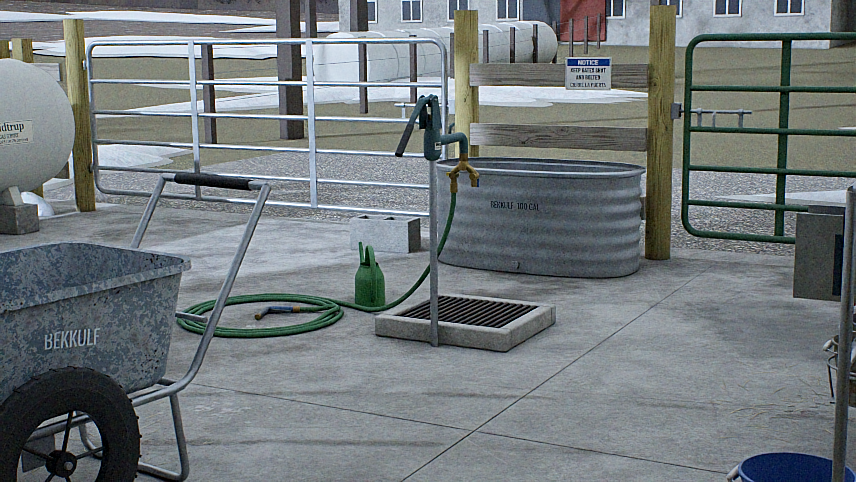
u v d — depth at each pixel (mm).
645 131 6580
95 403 3012
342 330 5227
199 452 3730
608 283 6110
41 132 7856
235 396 4300
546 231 6265
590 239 6197
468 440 3805
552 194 6213
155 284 3221
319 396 4286
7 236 7801
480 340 4870
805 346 4860
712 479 3449
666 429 3882
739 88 6366
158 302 3247
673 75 6535
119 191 8685
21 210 7848
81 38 8636
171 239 7600
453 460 3630
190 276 6434
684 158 6574
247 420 4032
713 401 4165
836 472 2055
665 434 3835
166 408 4173
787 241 6373
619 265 6240
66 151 8150
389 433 3882
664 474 3492
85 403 2988
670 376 4470
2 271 3475
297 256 6964
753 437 3795
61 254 3626
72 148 8775
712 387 4327
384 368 4629
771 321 5278
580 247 6213
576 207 6184
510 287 6048
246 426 3970
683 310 5506
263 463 3627
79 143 8740
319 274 6439
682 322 5283
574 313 5478
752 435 3814
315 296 5806
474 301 5404
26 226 7896
